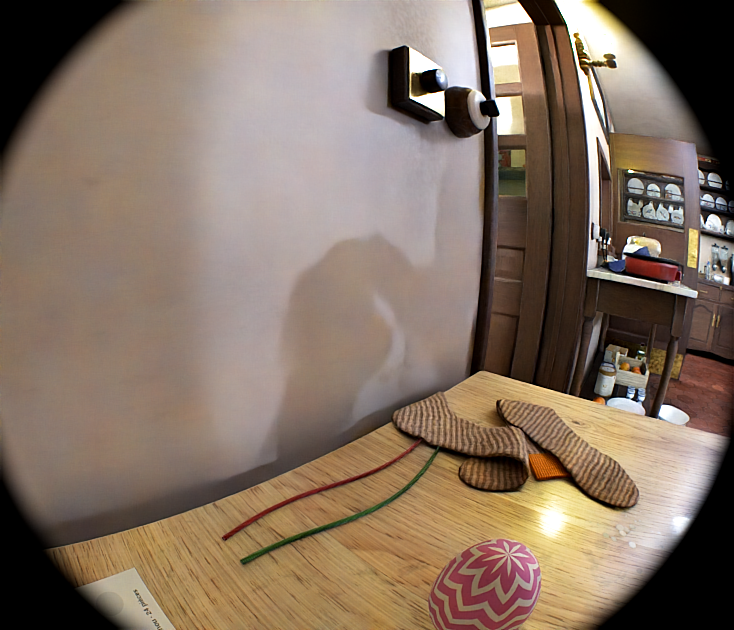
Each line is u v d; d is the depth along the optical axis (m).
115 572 0.122
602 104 1.902
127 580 0.120
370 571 0.162
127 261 0.179
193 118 0.187
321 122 0.259
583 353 1.380
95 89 0.131
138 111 0.158
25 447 0.133
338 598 0.141
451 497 0.226
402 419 0.335
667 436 0.253
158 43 0.149
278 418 0.286
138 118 0.160
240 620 0.118
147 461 0.204
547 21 0.997
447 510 0.213
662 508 0.160
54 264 0.144
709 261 2.534
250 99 0.211
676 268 1.068
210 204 0.212
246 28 0.188
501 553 0.087
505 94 1.283
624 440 0.267
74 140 0.134
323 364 0.312
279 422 0.287
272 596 0.138
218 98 0.194
